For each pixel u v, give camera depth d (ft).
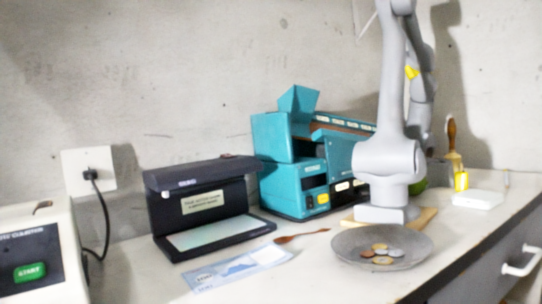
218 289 1.312
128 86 2.042
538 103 2.470
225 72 2.407
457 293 1.361
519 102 2.603
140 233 2.117
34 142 1.765
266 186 2.240
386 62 1.966
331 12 2.966
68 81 1.850
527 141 2.592
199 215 1.995
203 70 2.313
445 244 1.468
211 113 2.359
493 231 1.520
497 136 2.811
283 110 2.069
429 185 2.452
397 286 1.179
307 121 2.148
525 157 2.623
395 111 1.850
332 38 2.983
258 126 2.210
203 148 2.336
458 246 1.425
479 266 1.476
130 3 2.019
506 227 1.620
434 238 1.552
